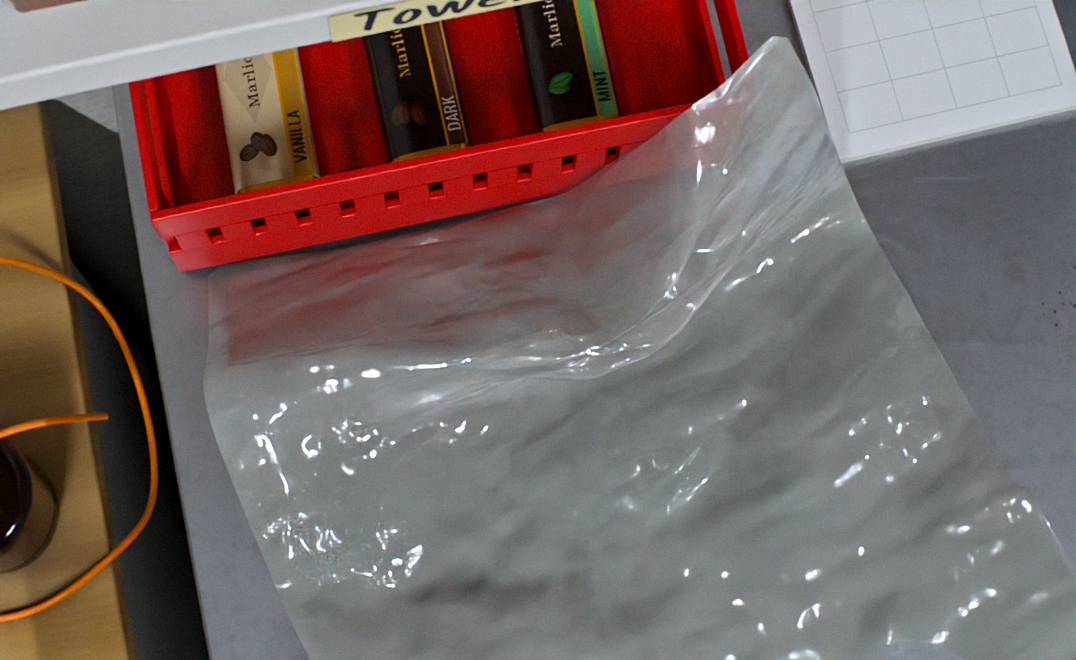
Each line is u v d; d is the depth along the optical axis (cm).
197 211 80.2
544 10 88.0
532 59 87.7
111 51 47.2
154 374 150.8
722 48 90.8
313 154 87.0
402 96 87.1
